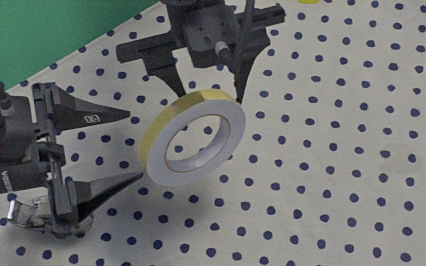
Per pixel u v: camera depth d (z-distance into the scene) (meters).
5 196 0.966
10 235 0.942
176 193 0.953
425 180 0.941
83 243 0.932
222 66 1.031
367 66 1.017
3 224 0.949
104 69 1.040
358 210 0.929
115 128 0.999
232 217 0.935
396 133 0.971
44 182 0.748
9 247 0.936
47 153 0.758
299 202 0.938
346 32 1.042
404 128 0.973
